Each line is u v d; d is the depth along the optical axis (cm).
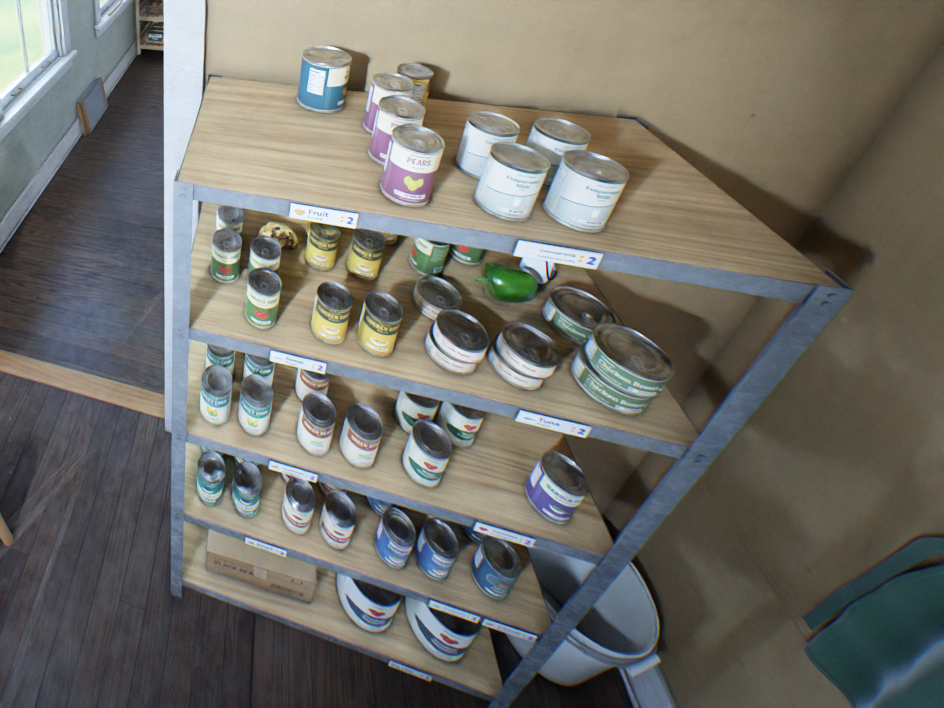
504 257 114.6
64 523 168.5
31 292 255.6
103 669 138.6
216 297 106.3
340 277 110.4
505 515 100.0
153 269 267.6
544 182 81.6
